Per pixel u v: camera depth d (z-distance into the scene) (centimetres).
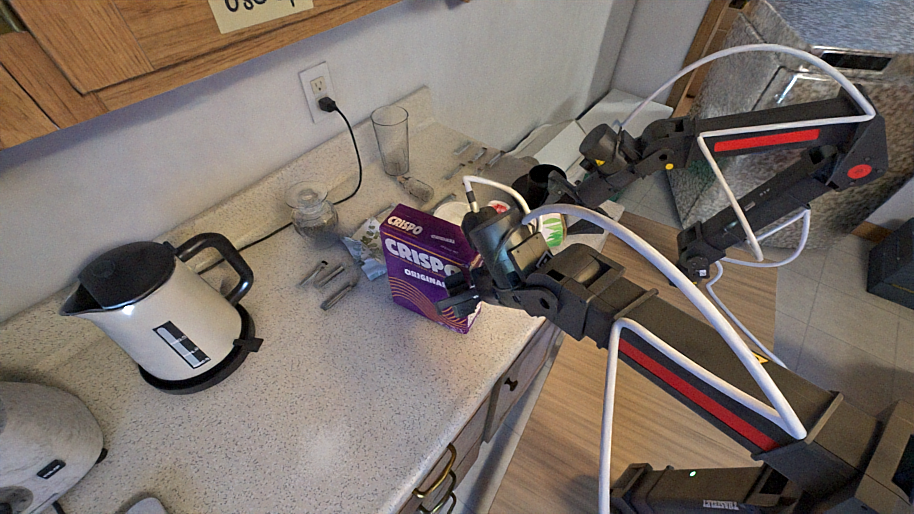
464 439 90.9
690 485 40.1
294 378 67.3
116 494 56.4
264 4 39.6
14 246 59.4
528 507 59.5
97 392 65.7
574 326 37.0
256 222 87.7
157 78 37.4
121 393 65.6
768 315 81.5
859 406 156.2
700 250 75.7
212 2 36.2
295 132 86.9
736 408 27.4
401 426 62.4
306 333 72.9
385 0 52.9
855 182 57.9
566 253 38.6
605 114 219.7
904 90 141.7
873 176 56.6
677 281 22.5
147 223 71.9
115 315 51.9
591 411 68.7
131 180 66.7
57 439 53.4
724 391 26.3
